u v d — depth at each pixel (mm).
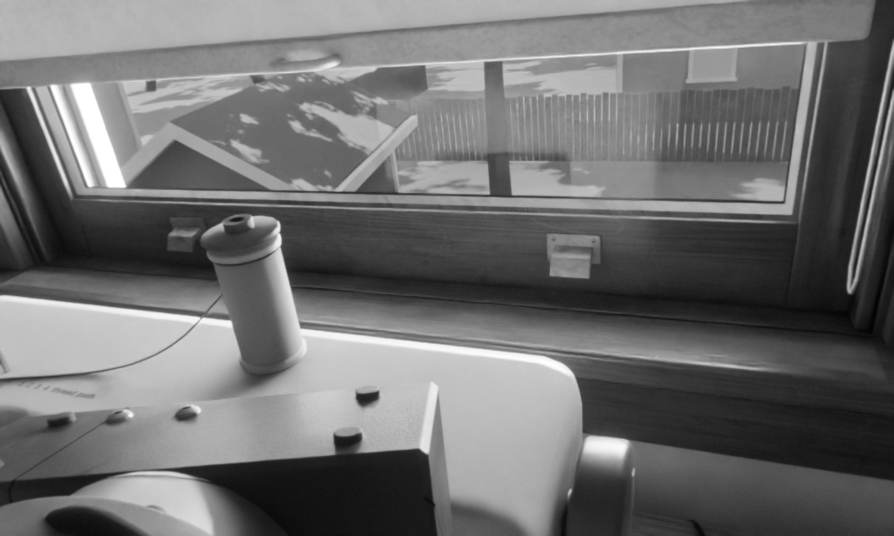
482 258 560
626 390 512
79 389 280
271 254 259
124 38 563
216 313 580
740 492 541
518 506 198
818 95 414
